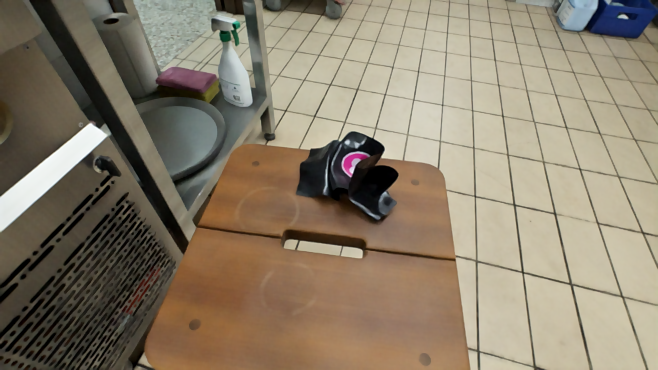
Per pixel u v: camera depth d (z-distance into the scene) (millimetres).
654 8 1816
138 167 616
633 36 1902
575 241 985
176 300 340
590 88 1551
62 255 453
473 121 1363
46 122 413
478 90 1515
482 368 752
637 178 1166
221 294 345
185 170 819
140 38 984
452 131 1313
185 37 1791
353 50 1734
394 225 408
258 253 378
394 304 343
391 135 1287
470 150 1242
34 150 406
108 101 496
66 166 434
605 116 1407
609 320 831
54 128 425
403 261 376
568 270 923
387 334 323
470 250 958
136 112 552
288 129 1296
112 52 951
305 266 369
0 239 371
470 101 1454
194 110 1006
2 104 365
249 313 333
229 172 460
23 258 401
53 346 471
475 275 905
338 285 355
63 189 432
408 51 1743
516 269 920
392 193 442
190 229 807
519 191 1112
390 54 1716
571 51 1793
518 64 1685
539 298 865
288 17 1990
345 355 309
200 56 1658
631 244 983
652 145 1287
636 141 1303
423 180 459
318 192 426
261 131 1284
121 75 1009
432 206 429
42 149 416
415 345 316
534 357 771
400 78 1563
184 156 874
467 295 867
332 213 418
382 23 1970
